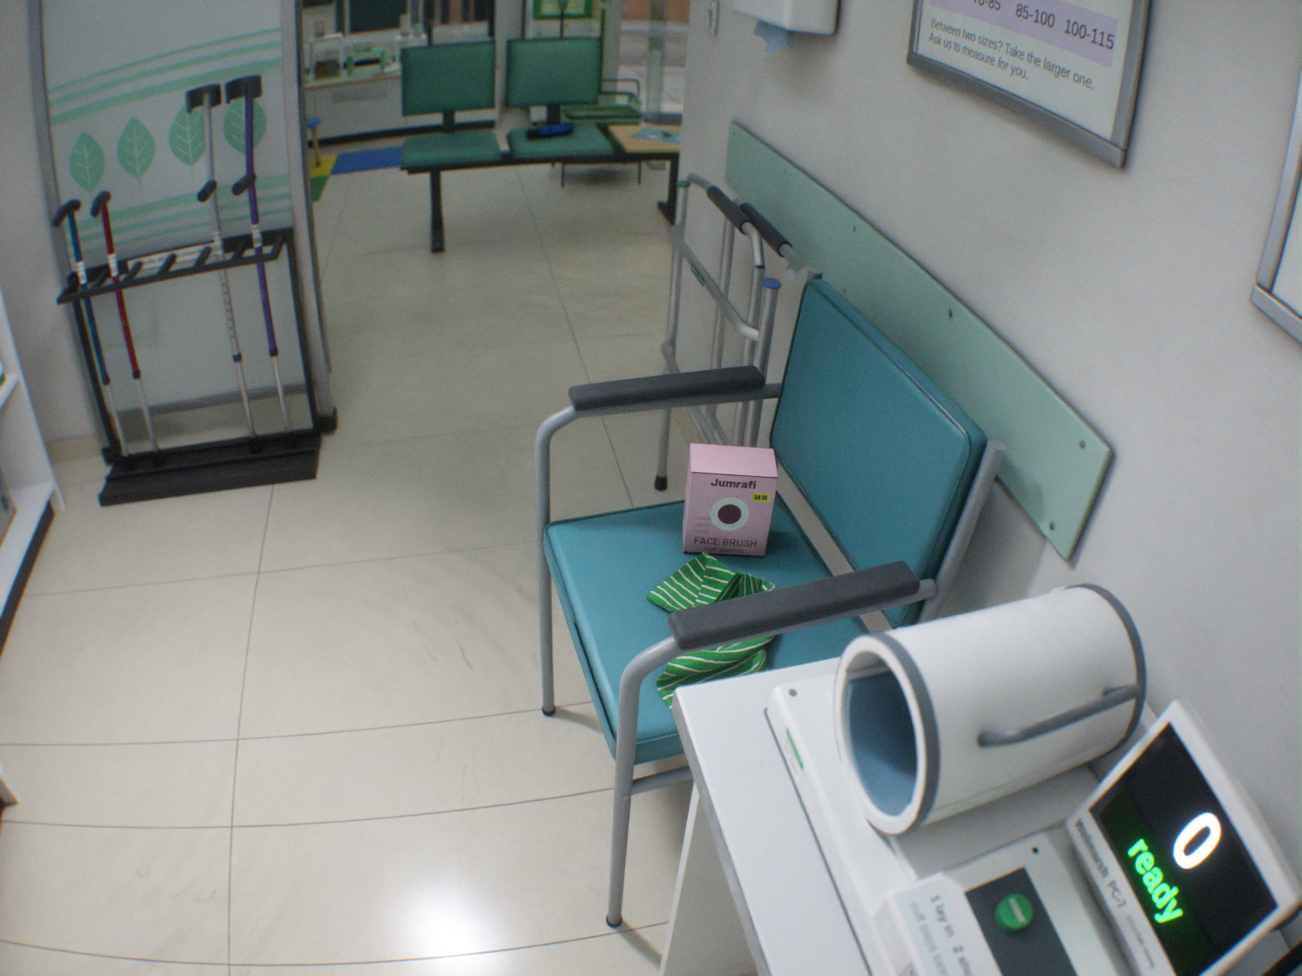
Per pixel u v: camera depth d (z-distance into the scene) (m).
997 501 1.008
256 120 1.778
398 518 2.069
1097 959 0.440
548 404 2.523
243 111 1.751
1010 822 0.570
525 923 1.271
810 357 1.231
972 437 0.908
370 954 1.184
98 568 1.815
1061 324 0.839
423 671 1.691
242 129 1.779
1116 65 0.645
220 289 2.014
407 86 3.301
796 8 1.182
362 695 1.623
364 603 1.828
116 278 1.770
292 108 1.780
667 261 3.466
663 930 1.279
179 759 1.425
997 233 0.931
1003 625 0.564
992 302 0.966
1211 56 0.523
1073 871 0.541
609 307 3.075
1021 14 0.769
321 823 1.374
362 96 4.874
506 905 1.294
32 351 1.922
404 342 2.798
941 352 1.079
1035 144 0.821
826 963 0.536
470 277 3.247
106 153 1.667
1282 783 0.531
